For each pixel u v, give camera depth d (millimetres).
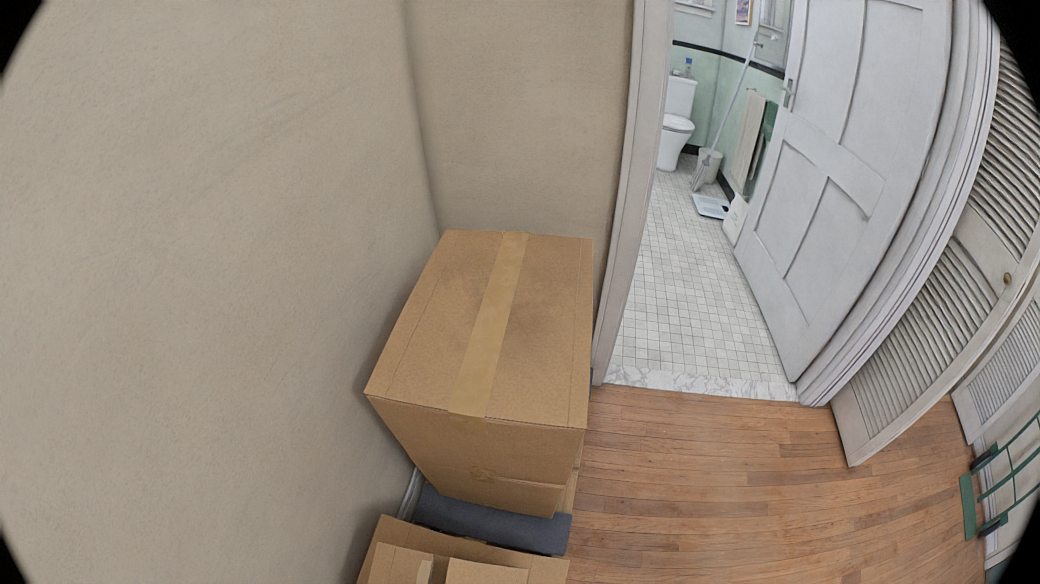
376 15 458
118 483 156
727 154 2269
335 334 565
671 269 1720
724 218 2045
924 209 464
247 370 371
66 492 83
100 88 100
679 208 2164
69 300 122
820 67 789
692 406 1175
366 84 506
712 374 1264
